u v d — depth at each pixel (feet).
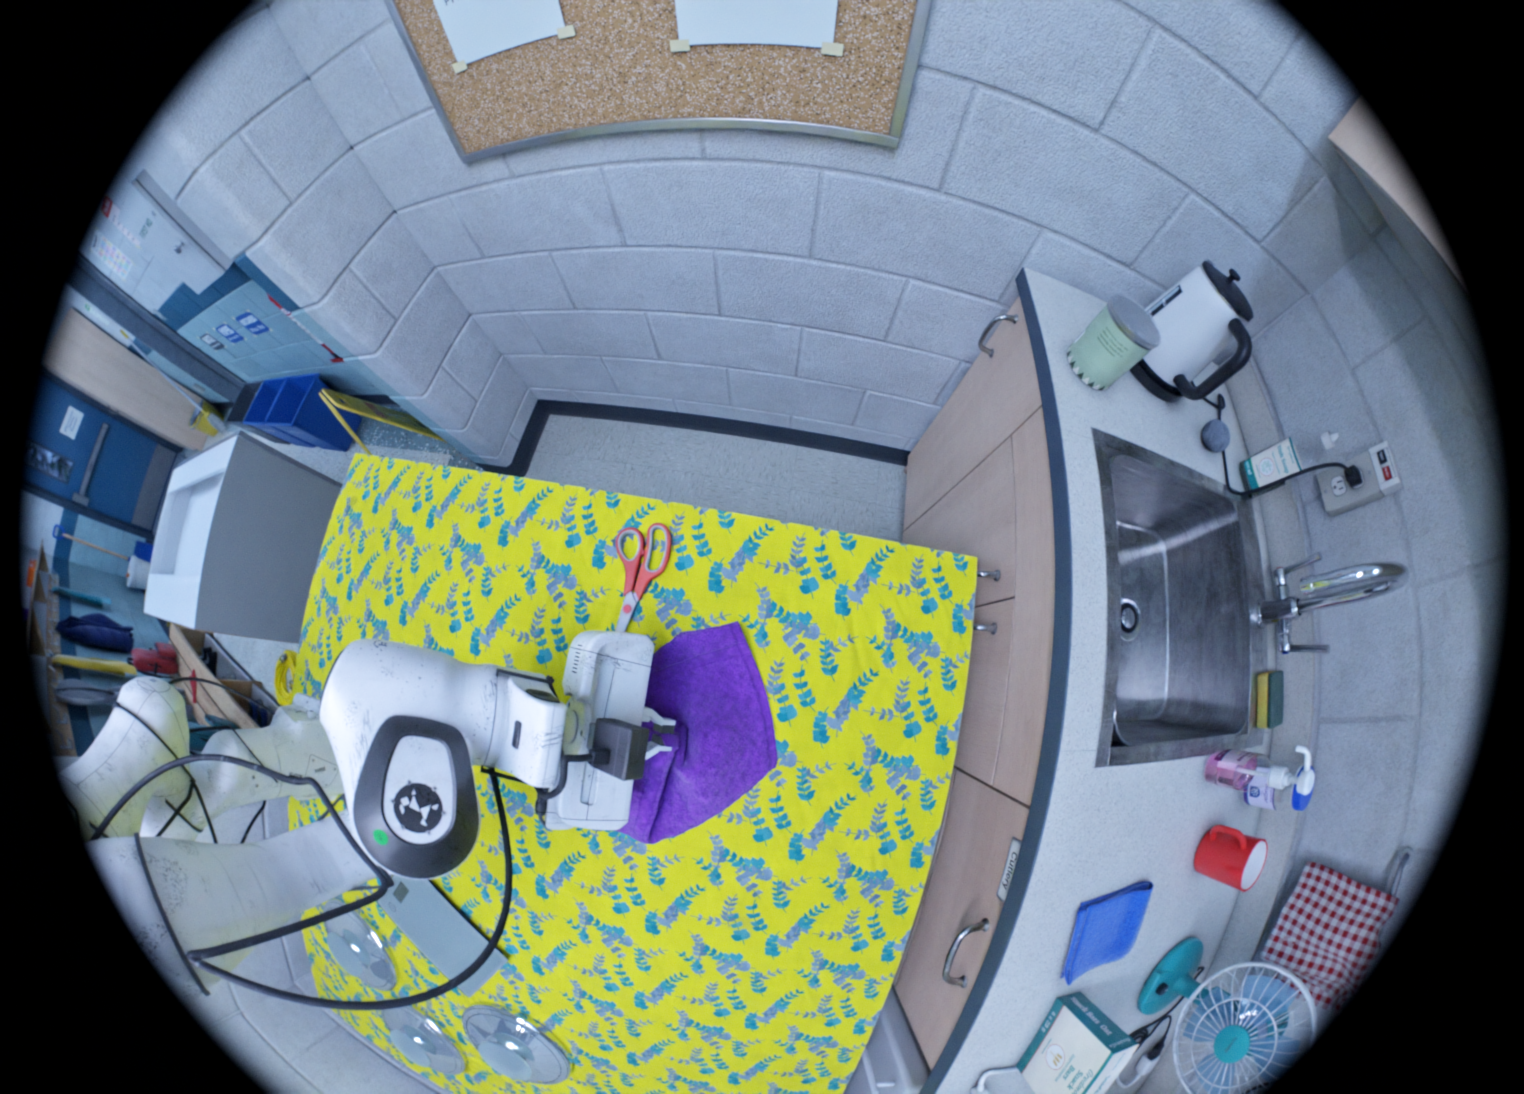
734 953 1.233
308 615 1.564
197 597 1.454
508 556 1.686
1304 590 0.799
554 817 0.960
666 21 0.875
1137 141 0.890
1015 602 1.853
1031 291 1.777
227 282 1.744
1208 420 1.614
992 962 0.972
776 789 1.451
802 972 1.203
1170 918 0.888
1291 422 1.244
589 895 1.291
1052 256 1.743
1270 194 0.638
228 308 2.139
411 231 1.979
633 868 1.340
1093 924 0.916
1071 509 1.425
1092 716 1.205
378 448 4.776
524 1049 0.881
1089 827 1.082
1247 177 0.664
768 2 0.783
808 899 1.315
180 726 0.471
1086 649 1.275
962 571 1.691
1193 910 0.876
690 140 1.547
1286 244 0.782
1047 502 1.697
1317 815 0.634
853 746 1.499
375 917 1.100
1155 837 1.036
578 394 4.356
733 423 4.521
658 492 4.573
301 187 0.956
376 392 4.611
